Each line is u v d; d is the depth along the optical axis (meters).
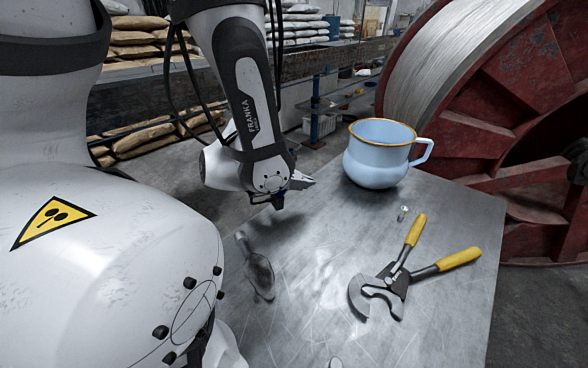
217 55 0.237
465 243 0.544
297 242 0.547
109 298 0.083
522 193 1.364
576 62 0.787
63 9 0.098
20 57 0.087
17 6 0.084
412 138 0.651
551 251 1.349
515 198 1.333
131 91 1.056
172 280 0.100
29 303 0.078
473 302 0.432
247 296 0.442
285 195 0.691
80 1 0.107
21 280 0.081
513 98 0.851
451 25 1.201
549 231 1.270
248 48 0.240
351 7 7.921
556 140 1.465
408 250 0.506
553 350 1.056
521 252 1.406
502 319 1.165
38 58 0.092
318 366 0.354
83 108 0.157
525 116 0.918
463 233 0.569
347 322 0.404
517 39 0.727
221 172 0.415
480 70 0.798
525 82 0.797
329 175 0.777
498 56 0.762
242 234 0.530
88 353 0.080
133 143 2.391
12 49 0.084
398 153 0.606
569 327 1.134
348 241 0.549
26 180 0.115
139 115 1.120
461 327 0.397
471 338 0.384
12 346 0.077
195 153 2.584
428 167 1.127
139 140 2.426
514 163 1.571
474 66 0.780
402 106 1.396
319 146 2.690
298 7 4.409
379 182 0.649
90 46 0.108
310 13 4.674
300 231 0.575
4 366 0.078
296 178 0.538
